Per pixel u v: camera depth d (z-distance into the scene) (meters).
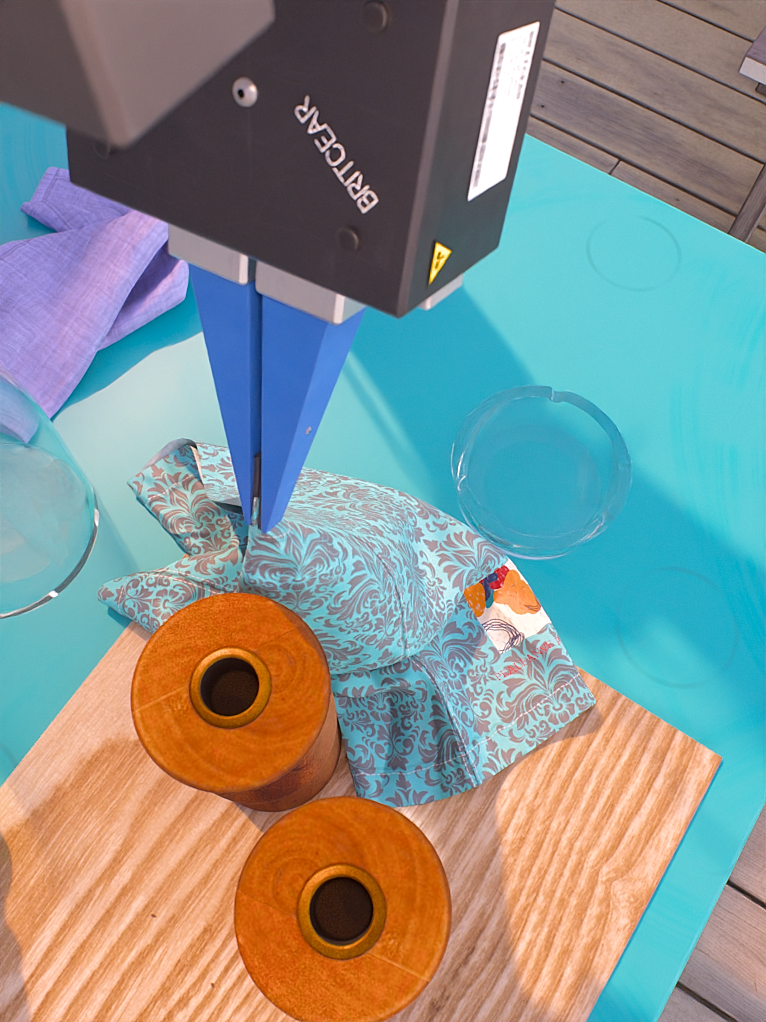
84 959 0.433
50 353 0.554
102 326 0.553
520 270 0.598
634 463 0.542
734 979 1.087
